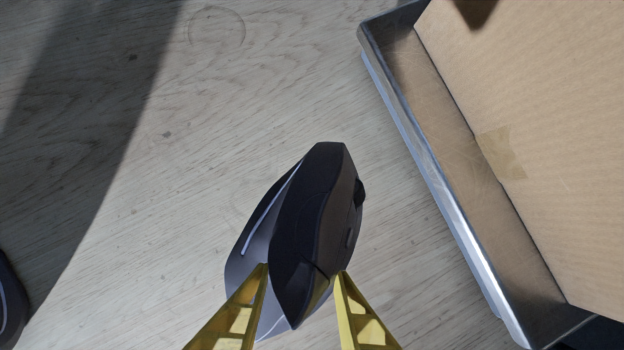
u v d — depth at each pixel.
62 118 0.267
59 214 0.255
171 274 0.258
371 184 0.290
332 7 0.314
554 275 0.228
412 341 0.272
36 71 0.271
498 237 0.231
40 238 0.251
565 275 0.217
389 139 0.299
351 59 0.307
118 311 0.249
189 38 0.291
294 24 0.306
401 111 0.246
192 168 0.273
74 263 0.251
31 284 0.245
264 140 0.284
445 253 0.287
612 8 0.126
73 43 0.278
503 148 0.217
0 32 0.272
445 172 0.234
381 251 0.281
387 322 0.272
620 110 0.139
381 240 0.282
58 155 0.262
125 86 0.278
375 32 0.245
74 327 0.244
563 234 0.202
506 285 0.225
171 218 0.265
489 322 0.282
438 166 0.235
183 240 0.263
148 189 0.266
